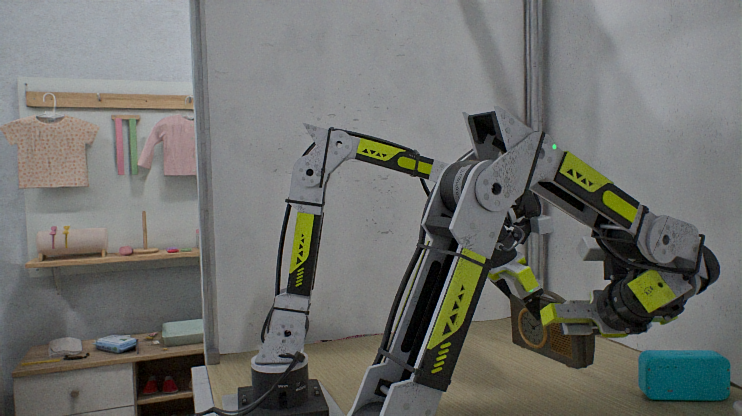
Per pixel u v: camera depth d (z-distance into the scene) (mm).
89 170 2375
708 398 961
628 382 1060
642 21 1201
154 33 2473
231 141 1269
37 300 2364
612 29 1278
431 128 1439
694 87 1081
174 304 2559
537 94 1509
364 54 1377
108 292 2459
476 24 1474
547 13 1500
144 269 2507
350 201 1385
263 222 1312
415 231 1442
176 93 2482
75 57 2369
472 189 533
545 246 1555
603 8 1305
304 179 888
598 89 1333
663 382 965
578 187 585
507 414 934
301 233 893
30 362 2120
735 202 1025
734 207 1028
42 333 2377
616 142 1282
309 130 887
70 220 2359
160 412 2536
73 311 2414
